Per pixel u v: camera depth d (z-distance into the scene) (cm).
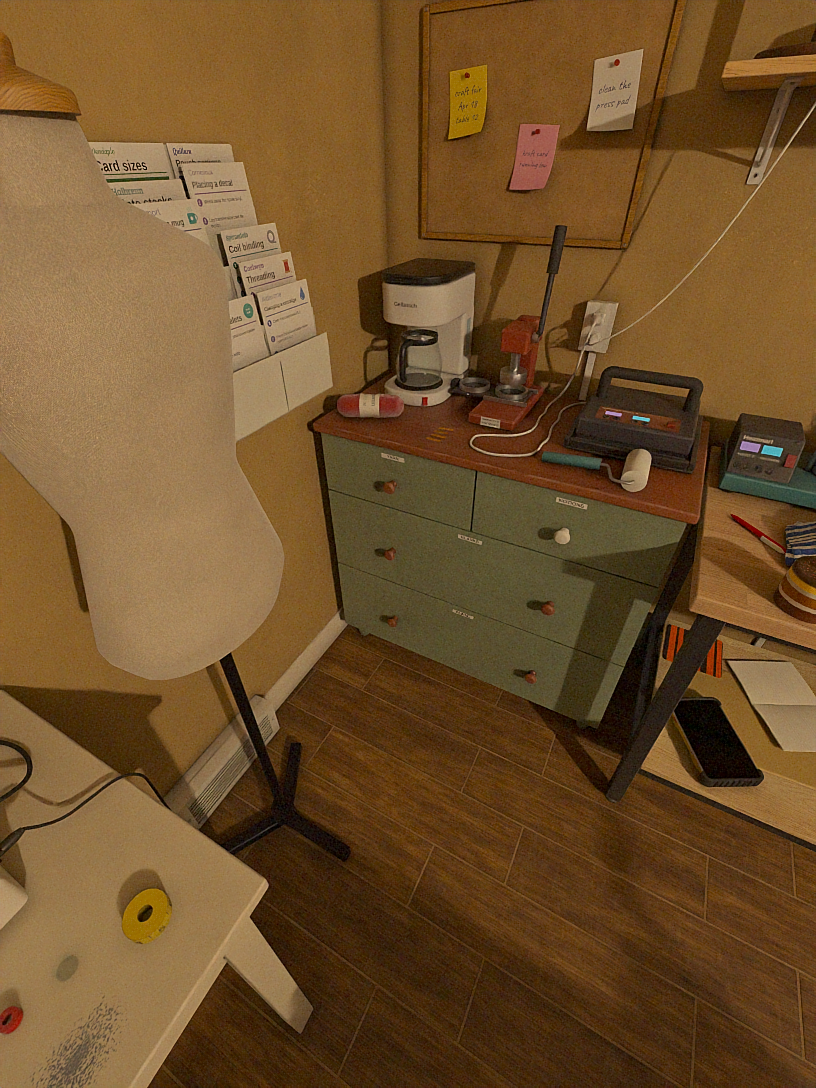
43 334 40.9
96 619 63.4
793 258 100.1
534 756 143.3
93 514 54.3
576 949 108.5
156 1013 47.6
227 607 69.2
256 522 73.5
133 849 59.0
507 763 141.7
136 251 45.4
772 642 149.2
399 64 113.8
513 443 114.4
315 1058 96.0
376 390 141.7
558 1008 101.0
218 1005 102.2
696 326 114.3
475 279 132.1
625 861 121.7
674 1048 96.3
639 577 105.5
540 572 117.9
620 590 109.7
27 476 50.6
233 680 91.0
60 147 42.5
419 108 116.7
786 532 94.3
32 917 53.8
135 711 105.9
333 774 140.0
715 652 144.5
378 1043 97.4
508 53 103.0
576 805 132.3
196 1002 56.2
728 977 104.4
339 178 113.9
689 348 117.3
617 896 116.1
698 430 111.7
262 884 56.0
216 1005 102.2
